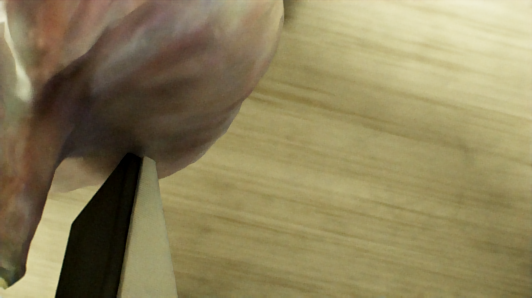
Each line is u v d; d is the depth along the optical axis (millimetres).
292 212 237
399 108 207
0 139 144
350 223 238
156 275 145
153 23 147
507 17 186
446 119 208
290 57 200
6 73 145
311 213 237
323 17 191
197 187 234
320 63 200
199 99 157
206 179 231
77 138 151
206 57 154
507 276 246
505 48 192
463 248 240
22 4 144
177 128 160
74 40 145
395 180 224
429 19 189
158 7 146
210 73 155
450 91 202
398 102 206
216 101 159
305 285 259
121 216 149
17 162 142
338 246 245
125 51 148
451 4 186
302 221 239
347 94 206
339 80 203
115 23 145
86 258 152
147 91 154
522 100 202
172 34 150
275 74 204
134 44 148
